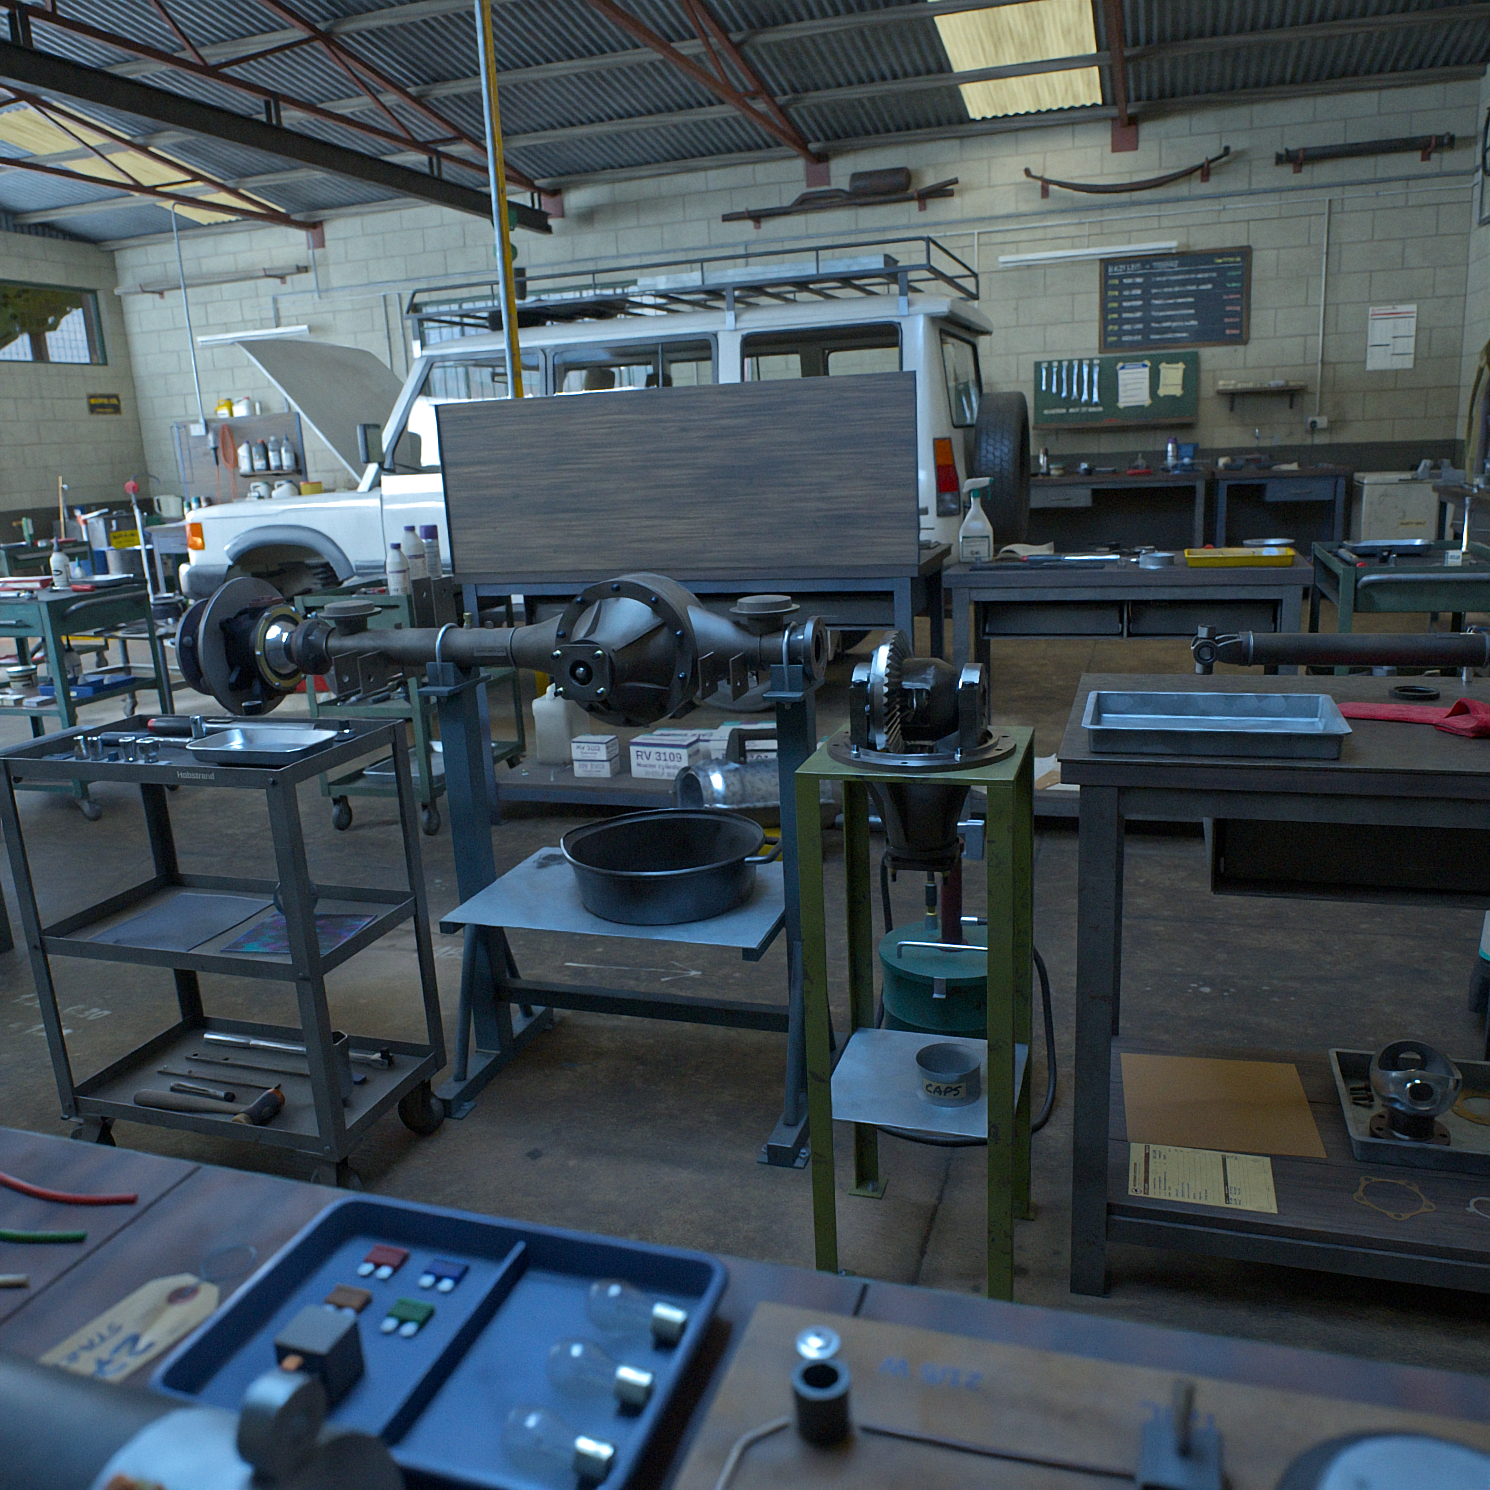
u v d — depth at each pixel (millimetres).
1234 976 2893
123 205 10167
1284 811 1603
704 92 8310
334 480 11352
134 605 4872
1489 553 3494
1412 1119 1890
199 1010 2579
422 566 4180
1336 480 8207
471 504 4096
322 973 2031
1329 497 8239
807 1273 596
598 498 3947
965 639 3785
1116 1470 435
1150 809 1658
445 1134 2406
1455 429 8413
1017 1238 2004
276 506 6454
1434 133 8029
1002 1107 1737
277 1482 357
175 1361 523
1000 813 1633
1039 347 9145
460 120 8709
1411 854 1649
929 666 1741
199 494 9793
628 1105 2478
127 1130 2475
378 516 6265
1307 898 1673
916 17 7075
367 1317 574
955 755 1680
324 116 7238
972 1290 1888
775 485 3753
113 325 11550
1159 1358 527
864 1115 1835
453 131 8584
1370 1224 1737
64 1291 608
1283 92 8098
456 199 8671
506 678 4710
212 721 2307
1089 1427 458
